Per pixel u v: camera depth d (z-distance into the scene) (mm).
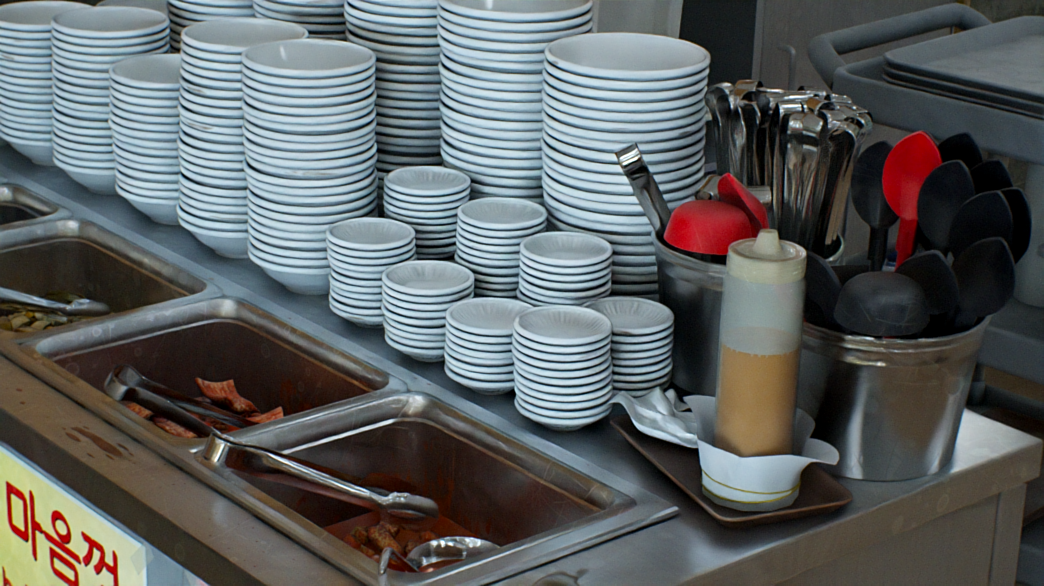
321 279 2320
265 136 2260
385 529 2017
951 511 1979
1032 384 4311
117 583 1972
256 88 2248
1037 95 2952
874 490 1929
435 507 2004
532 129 2314
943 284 1832
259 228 2314
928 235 1947
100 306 2397
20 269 2508
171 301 2293
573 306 2054
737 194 1957
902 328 1772
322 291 2358
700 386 2119
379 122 2472
